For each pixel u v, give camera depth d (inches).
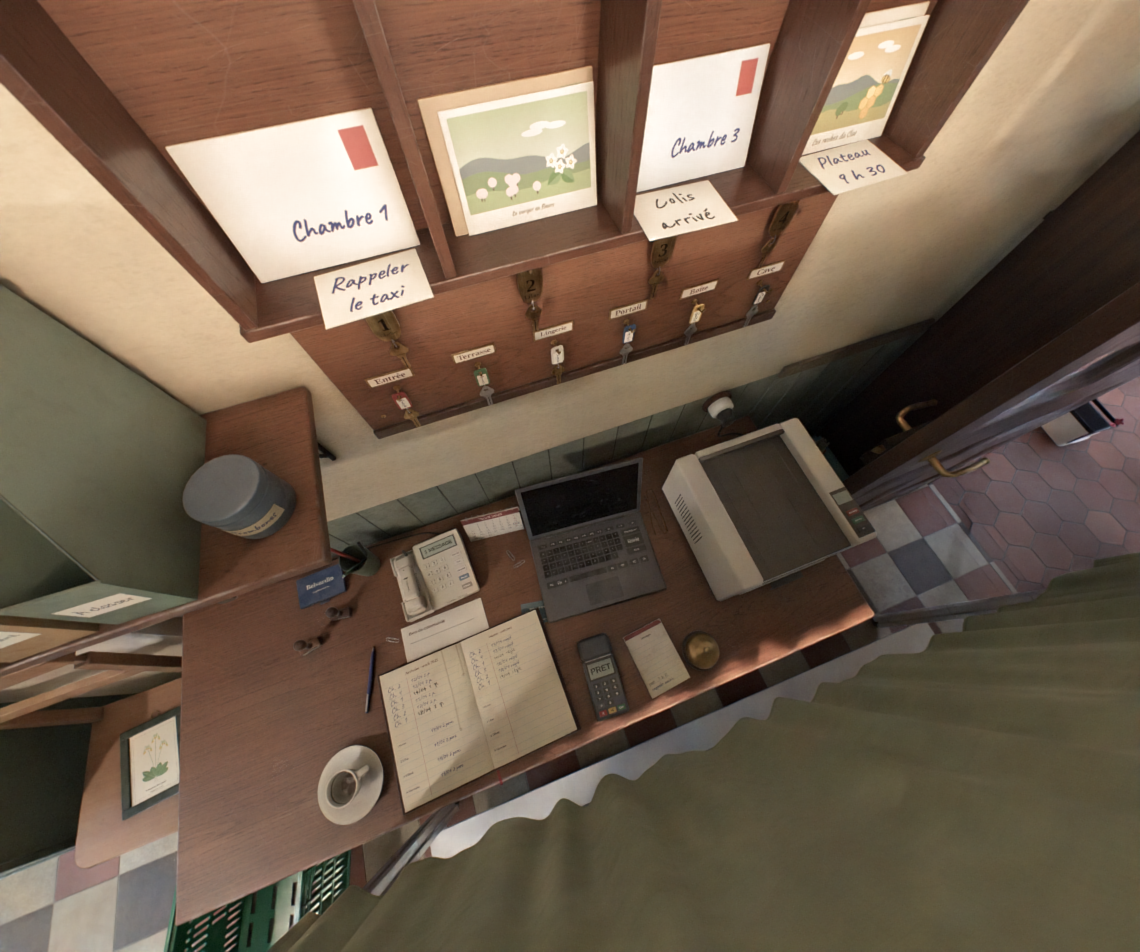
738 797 22.57
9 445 13.53
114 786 46.11
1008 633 31.40
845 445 65.18
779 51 16.65
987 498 79.60
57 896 55.90
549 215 18.34
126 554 16.28
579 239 17.75
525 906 20.76
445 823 53.22
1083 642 26.13
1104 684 19.87
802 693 57.77
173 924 46.14
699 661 39.17
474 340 24.70
